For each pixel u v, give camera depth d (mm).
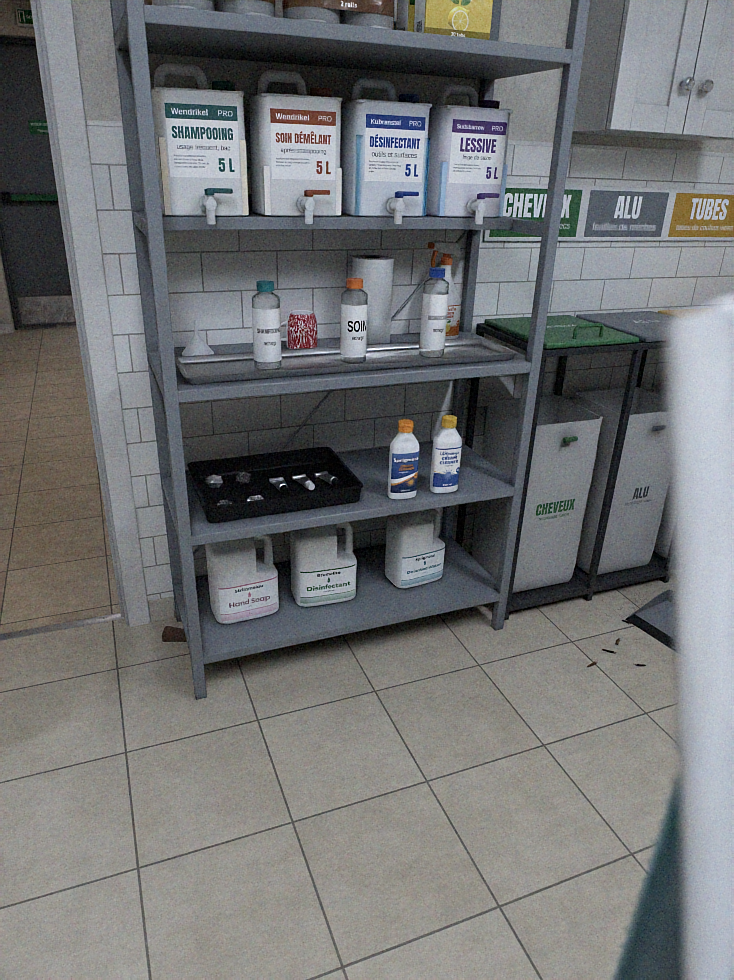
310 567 1947
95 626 2121
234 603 1895
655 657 2064
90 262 1660
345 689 1901
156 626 2131
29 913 1305
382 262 1788
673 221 2228
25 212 5410
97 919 1300
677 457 139
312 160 1543
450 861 1435
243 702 1843
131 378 1820
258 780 1611
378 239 1907
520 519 2055
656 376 2495
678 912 320
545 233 1657
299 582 1970
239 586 1879
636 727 1800
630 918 1332
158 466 1949
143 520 2000
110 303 1724
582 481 2154
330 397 2055
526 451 1903
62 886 1357
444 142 1644
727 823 144
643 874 1418
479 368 1736
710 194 2237
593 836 1498
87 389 1839
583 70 1846
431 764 1670
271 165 1517
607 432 2177
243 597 1899
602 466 2226
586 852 1462
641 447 2188
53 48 1459
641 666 2024
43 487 2995
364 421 2131
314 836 1480
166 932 1283
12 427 3641
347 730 1763
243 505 1702
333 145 1546
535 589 2291
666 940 329
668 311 2314
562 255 2142
